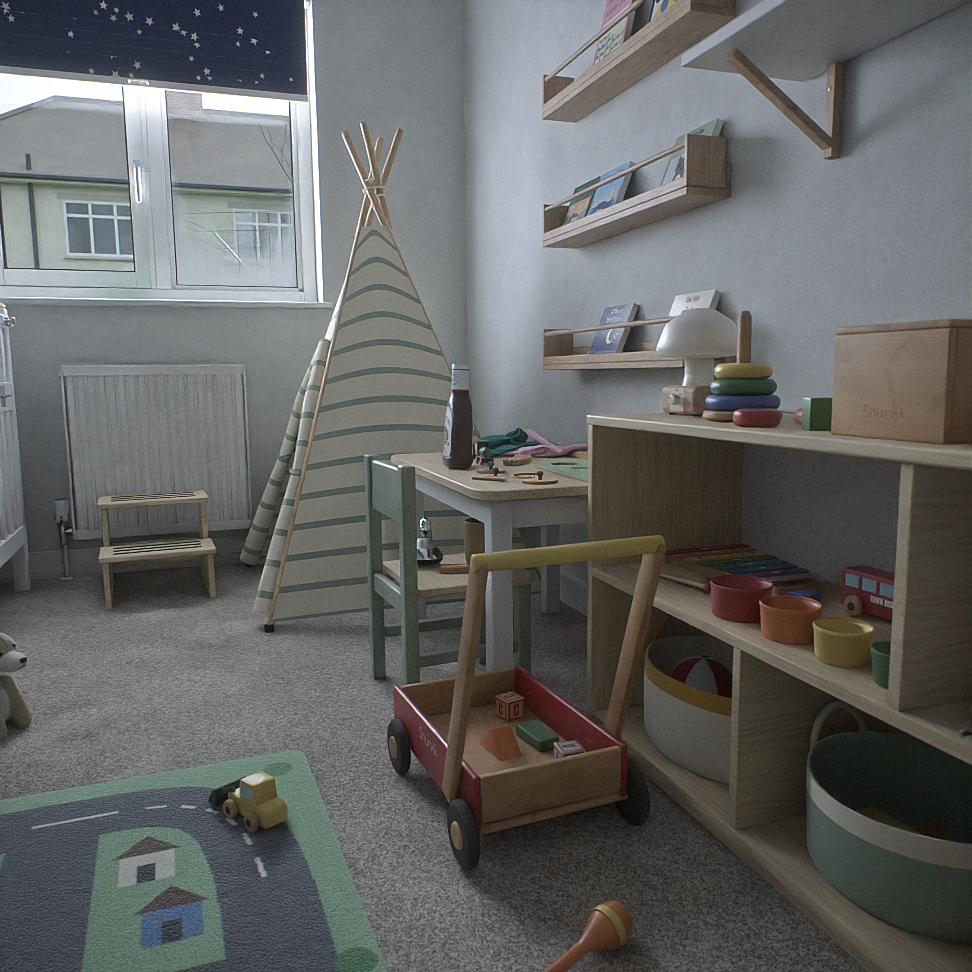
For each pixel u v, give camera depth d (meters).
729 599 1.193
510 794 1.181
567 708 1.403
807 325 1.476
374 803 1.352
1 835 1.258
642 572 1.190
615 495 1.543
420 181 3.162
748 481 1.615
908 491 0.848
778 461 1.529
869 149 1.322
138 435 2.872
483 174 3.020
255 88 2.961
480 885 1.133
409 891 1.121
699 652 1.585
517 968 0.974
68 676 1.945
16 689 1.656
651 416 1.433
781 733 1.173
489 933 1.035
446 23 3.120
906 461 0.840
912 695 0.879
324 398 2.438
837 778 1.176
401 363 2.529
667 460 1.571
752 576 1.257
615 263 2.126
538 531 2.713
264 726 1.655
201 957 0.989
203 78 2.902
